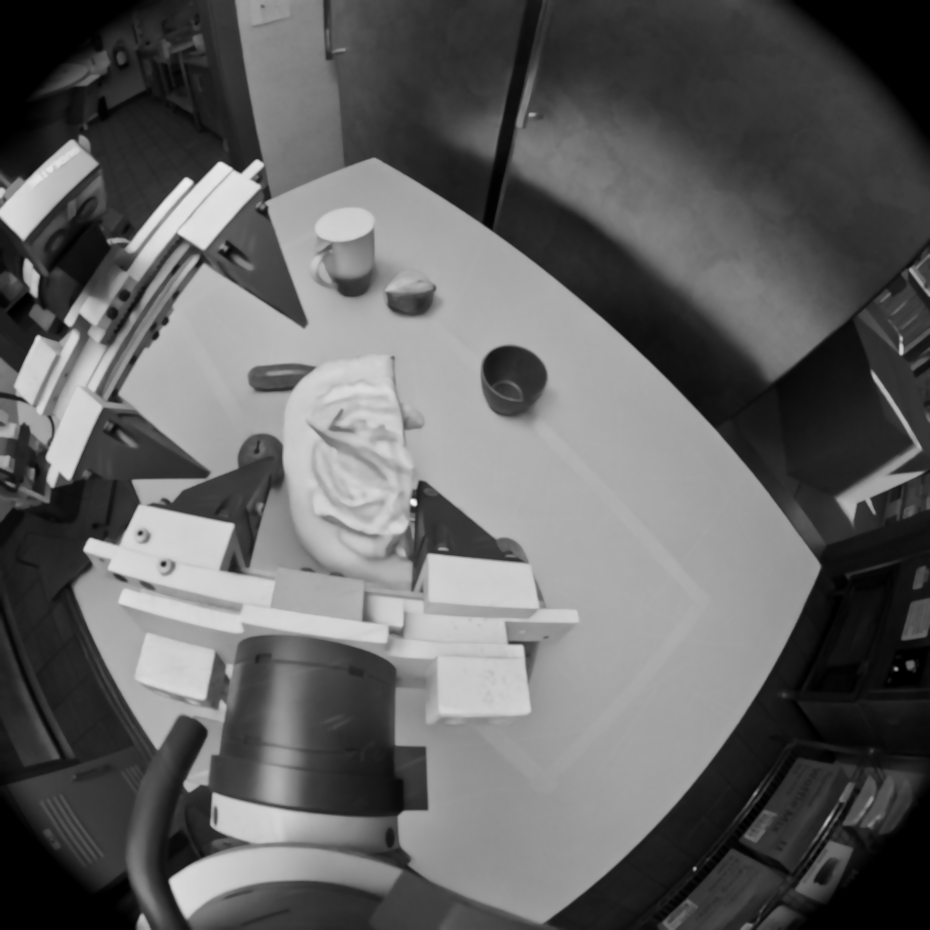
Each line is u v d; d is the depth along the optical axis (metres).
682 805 1.002
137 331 0.155
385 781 0.090
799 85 0.232
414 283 0.593
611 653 0.469
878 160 0.217
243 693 0.095
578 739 0.425
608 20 0.336
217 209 0.148
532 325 0.642
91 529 0.405
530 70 0.454
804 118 0.262
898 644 0.738
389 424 0.182
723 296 0.563
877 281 0.323
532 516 0.525
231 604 0.115
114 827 0.477
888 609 0.891
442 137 0.771
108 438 0.147
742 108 0.320
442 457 0.541
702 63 0.307
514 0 0.387
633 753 0.420
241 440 0.516
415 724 0.416
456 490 0.527
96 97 0.082
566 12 0.362
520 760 0.410
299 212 0.703
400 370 0.582
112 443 0.149
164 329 0.570
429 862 0.345
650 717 0.440
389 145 0.914
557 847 0.364
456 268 0.673
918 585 0.800
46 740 0.731
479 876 0.341
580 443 0.572
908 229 0.238
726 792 1.019
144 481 0.476
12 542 1.017
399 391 0.570
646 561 0.519
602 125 0.503
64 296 0.123
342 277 0.564
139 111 2.615
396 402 0.184
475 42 0.509
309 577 0.118
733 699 0.454
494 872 0.345
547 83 0.502
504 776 0.401
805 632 1.283
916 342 1.674
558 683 0.450
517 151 0.668
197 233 0.146
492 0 0.407
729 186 0.426
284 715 0.089
